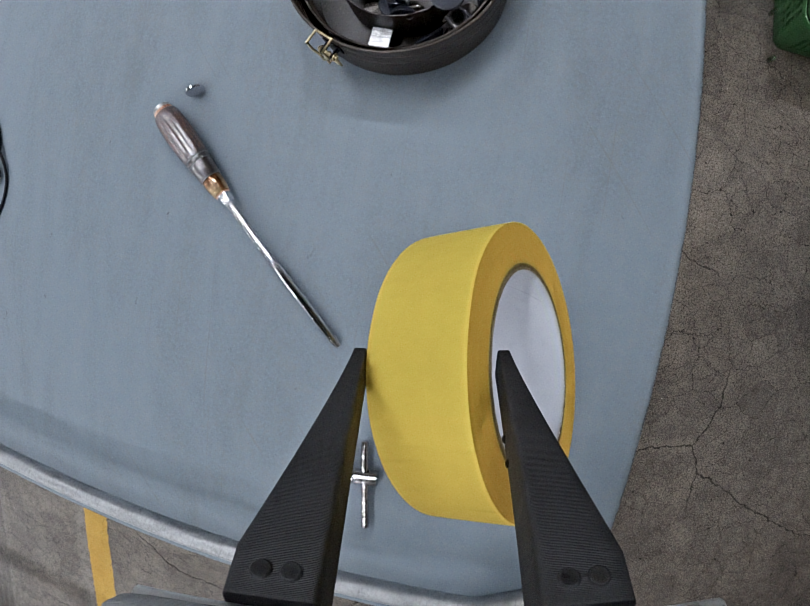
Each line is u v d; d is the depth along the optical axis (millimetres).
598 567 87
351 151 500
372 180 500
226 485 566
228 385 549
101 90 537
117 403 578
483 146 481
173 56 518
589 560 89
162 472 579
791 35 1063
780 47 1154
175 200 535
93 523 1705
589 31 451
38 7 541
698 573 1370
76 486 547
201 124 521
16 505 1783
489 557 527
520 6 459
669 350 1319
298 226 517
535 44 461
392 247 505
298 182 512
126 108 533
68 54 540
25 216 574
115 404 579
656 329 474
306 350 530
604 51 452
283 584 86
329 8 486
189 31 512
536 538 95
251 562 90
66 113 548
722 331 1289
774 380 1276
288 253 522
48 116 553
